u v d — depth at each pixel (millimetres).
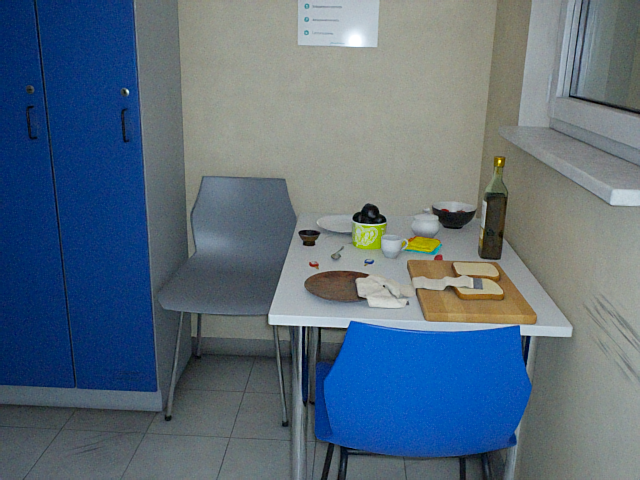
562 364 1473
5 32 1906
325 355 2733
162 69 2173
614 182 1142
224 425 2251
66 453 2078
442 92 2387
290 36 2353
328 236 1982
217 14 2341
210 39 2369
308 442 2167
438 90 2386
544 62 1883
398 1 2299
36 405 2340
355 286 1564
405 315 1419
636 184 1130
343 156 2477
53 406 2338
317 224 2037
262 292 2246
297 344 1480
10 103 1970
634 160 1326
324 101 2418
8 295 2167
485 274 1585
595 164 1317
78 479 1957
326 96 2412
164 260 2281
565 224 1487
